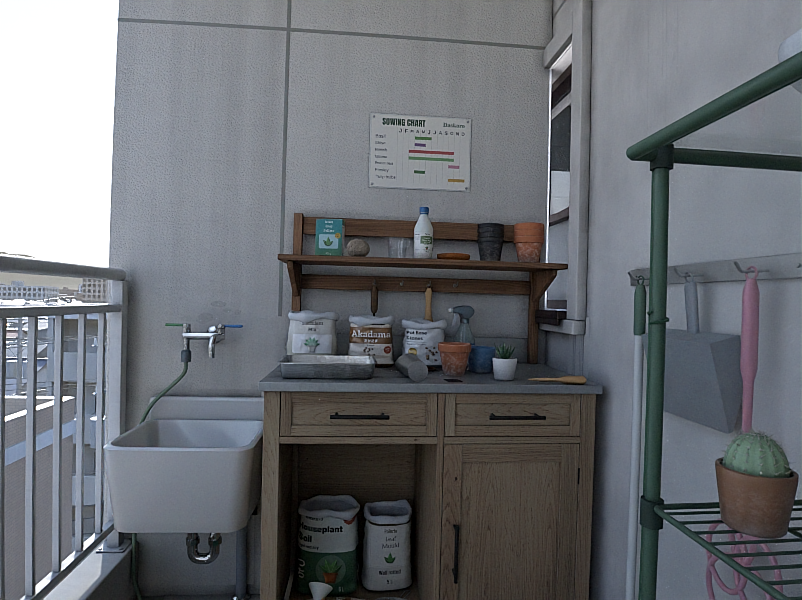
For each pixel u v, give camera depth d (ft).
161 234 5.582
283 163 5.699
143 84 5.558
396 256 5.821
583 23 4.931
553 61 5.798
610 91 4.551
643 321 3.711
